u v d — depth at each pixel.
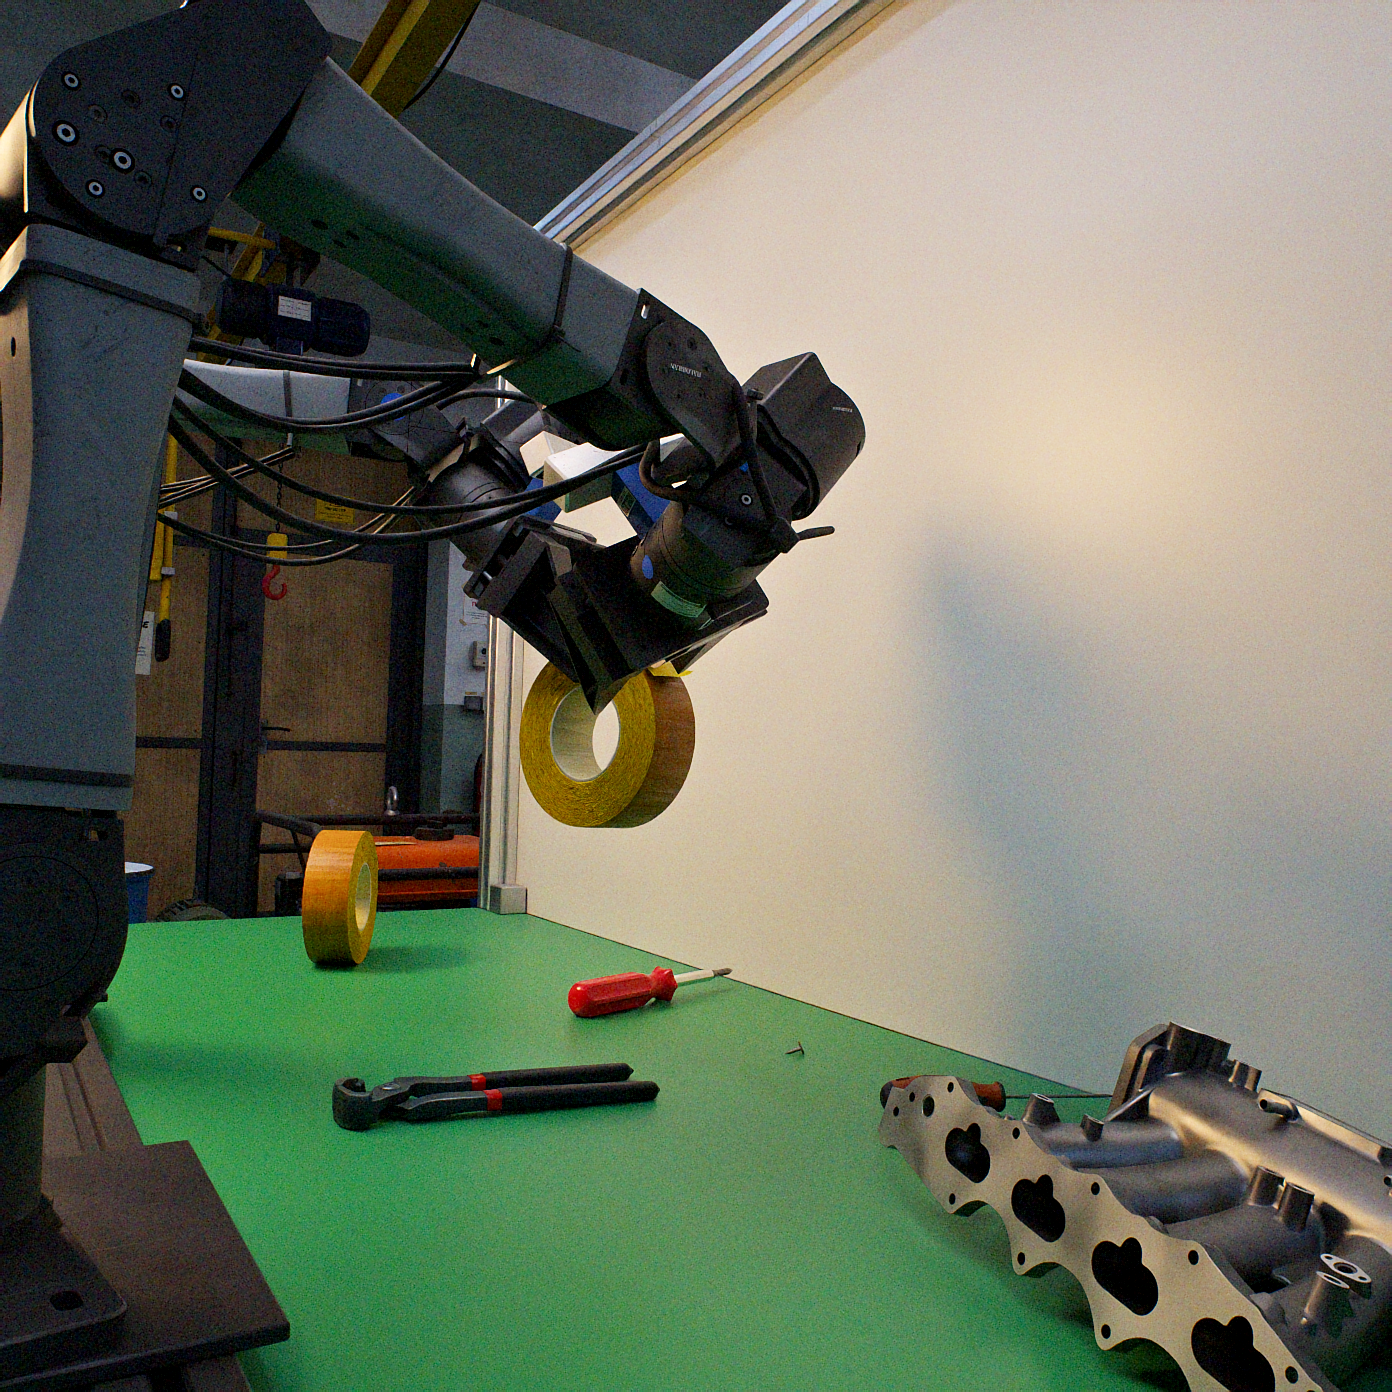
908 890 0.957
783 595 1.123
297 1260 0.508
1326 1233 0.455
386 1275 0.496
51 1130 0.543
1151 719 0.769
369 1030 0.919
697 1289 0.491
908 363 0.987
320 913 1.136
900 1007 0.958
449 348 6.016
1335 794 0.663
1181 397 0.761
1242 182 0.730
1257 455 0.713
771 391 0.632
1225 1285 0.396
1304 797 0.678
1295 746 0.684
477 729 6.077
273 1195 0.579
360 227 0.483
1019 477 0.876
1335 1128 0.488
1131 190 0.802
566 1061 0.844
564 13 3.234
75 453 0.395
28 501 0.393
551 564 0.835
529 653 1.621
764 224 1.181
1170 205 0.774
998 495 0.893
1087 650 0.815
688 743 0.826
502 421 0.918
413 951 1.273
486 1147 0.658
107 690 0.401
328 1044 0.872
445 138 3.923
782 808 1.108
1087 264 0.831
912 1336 0.455
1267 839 0.696
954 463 0.935
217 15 0.422
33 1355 0.325
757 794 1.143
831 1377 0.424
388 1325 0.453
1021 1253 0.485
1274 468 0.704
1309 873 0.674
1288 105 0.706
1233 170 0.736
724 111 1.226
